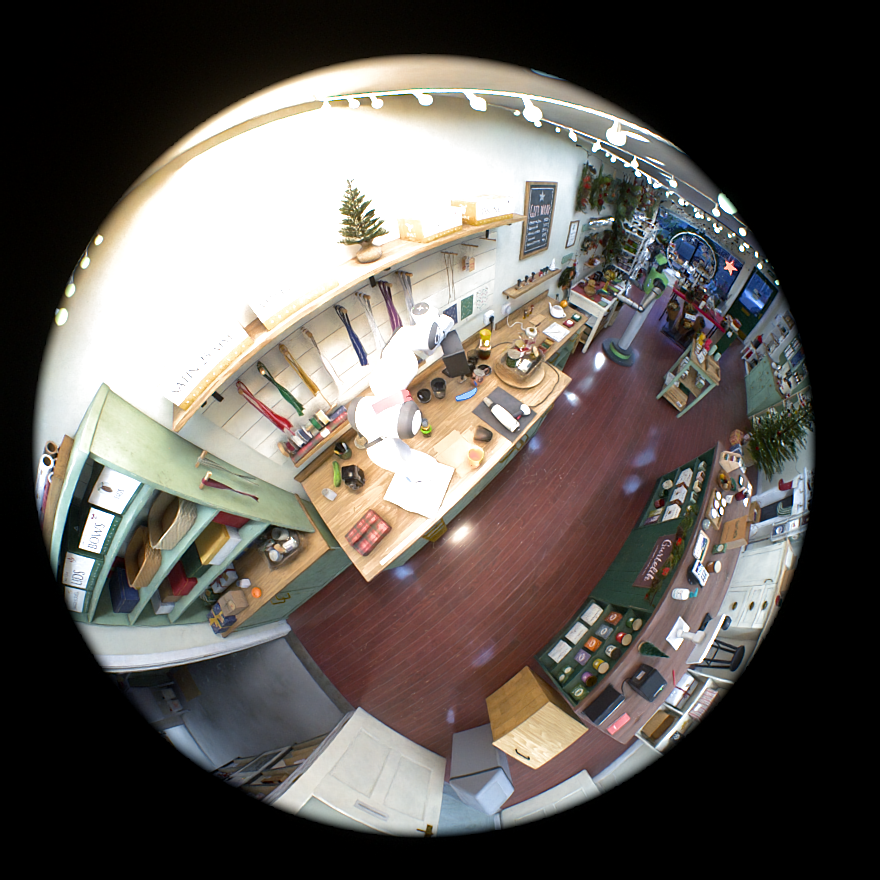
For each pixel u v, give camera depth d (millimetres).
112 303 229
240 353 550
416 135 425
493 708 1106
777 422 908
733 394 2022
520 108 350
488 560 1851
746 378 2026
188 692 1201
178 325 449
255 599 1135
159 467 466
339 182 469
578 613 1477
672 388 2017
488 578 1787
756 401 1597
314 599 1850
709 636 409
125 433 368
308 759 617
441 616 1698
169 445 562
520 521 1950
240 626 1161
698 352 1499
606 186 1005
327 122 265
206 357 474
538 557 1795
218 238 375
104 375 305
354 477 1191
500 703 1118
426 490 1179
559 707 801
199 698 1195
